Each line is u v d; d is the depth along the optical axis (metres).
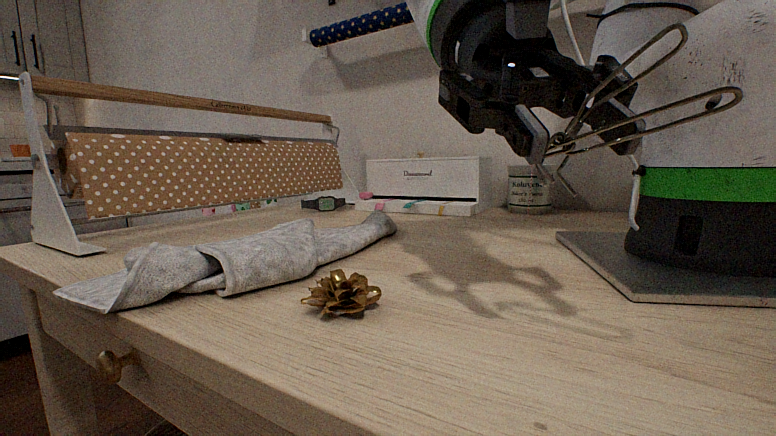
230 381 0.216
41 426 1.189
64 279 0.388
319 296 0.280
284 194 0.841
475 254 0.446
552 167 0.739
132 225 2.024
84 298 0.320
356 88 1.077
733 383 0.178
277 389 0.191
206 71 1.453
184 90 1.556
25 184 1.620
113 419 1.221
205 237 0.604
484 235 0.556
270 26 1.227
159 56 1.624
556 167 0.818
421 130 0.984
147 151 0.595
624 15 0.476
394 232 0.601
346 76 1.090
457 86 0.246
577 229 0.580
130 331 0.286
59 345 0.580
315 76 1.154
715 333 0.230
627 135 0.206
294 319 0.273
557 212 0.768
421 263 0.413
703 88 0.314
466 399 0.175
